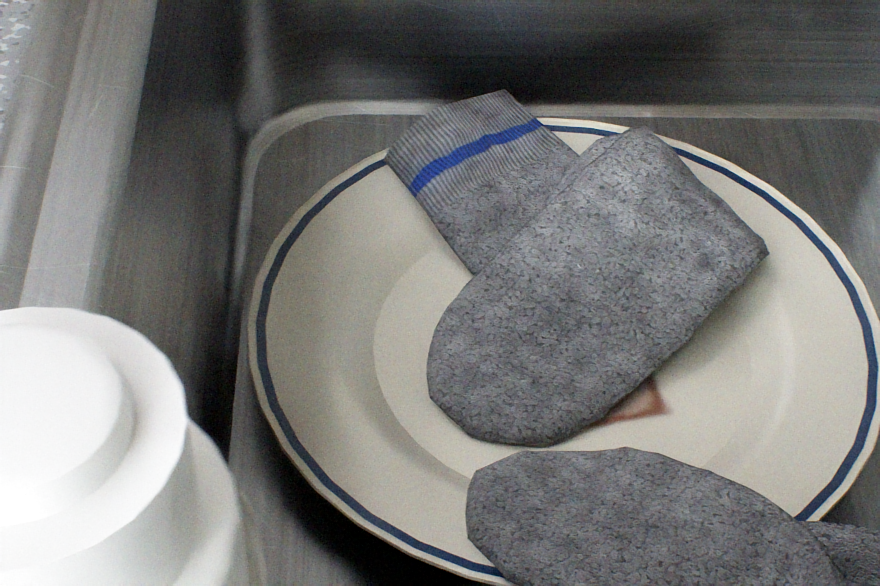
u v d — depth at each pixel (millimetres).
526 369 616
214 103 641
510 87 746
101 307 422
